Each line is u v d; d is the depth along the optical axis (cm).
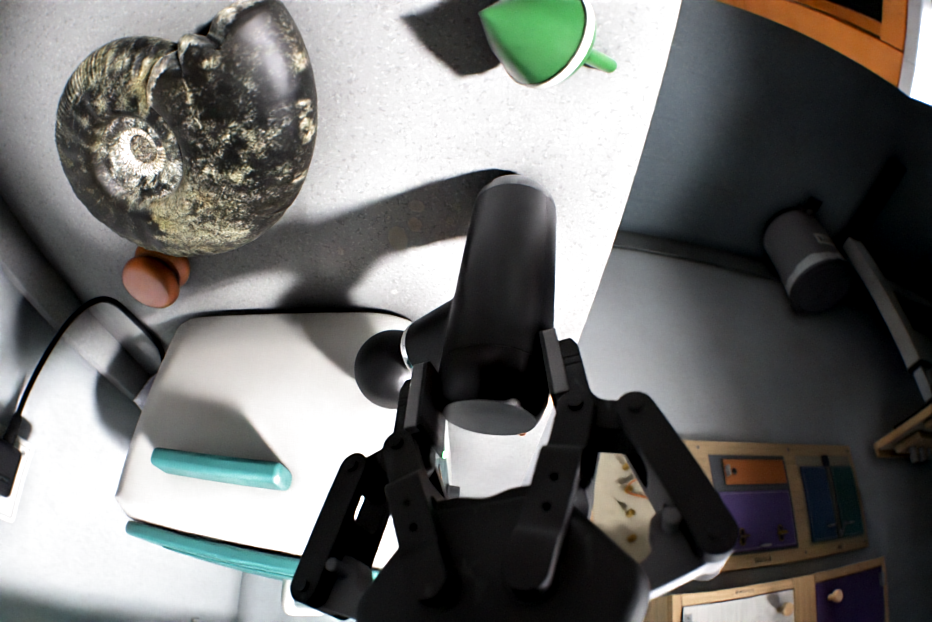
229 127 12.8
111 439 38.0
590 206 21.9
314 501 23.6
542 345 15.3
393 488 12.7
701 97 71.6
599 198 21.3
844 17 20.7
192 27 10.4
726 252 116.4
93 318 31.0
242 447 25.2
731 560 70.2
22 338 22.9
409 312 32.0
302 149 15.7
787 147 75.8
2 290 19.2
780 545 70.2
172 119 11.6
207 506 23.1
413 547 11.0
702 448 82.0
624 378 92.4
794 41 46.6
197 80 10.2
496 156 19.4
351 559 12.9
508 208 18.1
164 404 26.6
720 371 94.2
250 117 12.7
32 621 21.2
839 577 58.9
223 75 10.5
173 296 25.0
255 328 29.9
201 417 26.2
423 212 23.2
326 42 13.0
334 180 20.9
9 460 18.8
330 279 28.7
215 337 29.6
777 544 70.4
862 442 84.5
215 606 59.6
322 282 29.0
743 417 88.0
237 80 10.9
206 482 23.9
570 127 17.3
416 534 11.3
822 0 22.3
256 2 8.6
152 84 9.6
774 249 99.9
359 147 19.0
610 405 13.0
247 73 10.8
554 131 17.7
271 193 17.2
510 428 17.2
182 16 9.6
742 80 63.1
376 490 15.0
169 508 22.9
